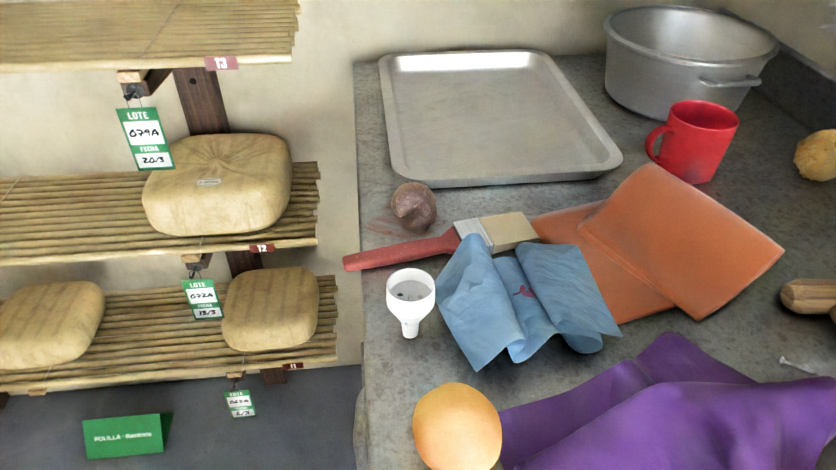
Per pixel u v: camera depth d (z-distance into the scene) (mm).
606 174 733
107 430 1351
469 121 839
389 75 895
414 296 491
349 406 1480
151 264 1265
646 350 504
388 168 737
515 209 671
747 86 812
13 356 1030
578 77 971
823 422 405
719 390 399
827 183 724
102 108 1020
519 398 466
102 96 1006
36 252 873
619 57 837
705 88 787
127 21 789
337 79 1039
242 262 1235
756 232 574
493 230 616
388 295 478
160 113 1039
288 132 1096
